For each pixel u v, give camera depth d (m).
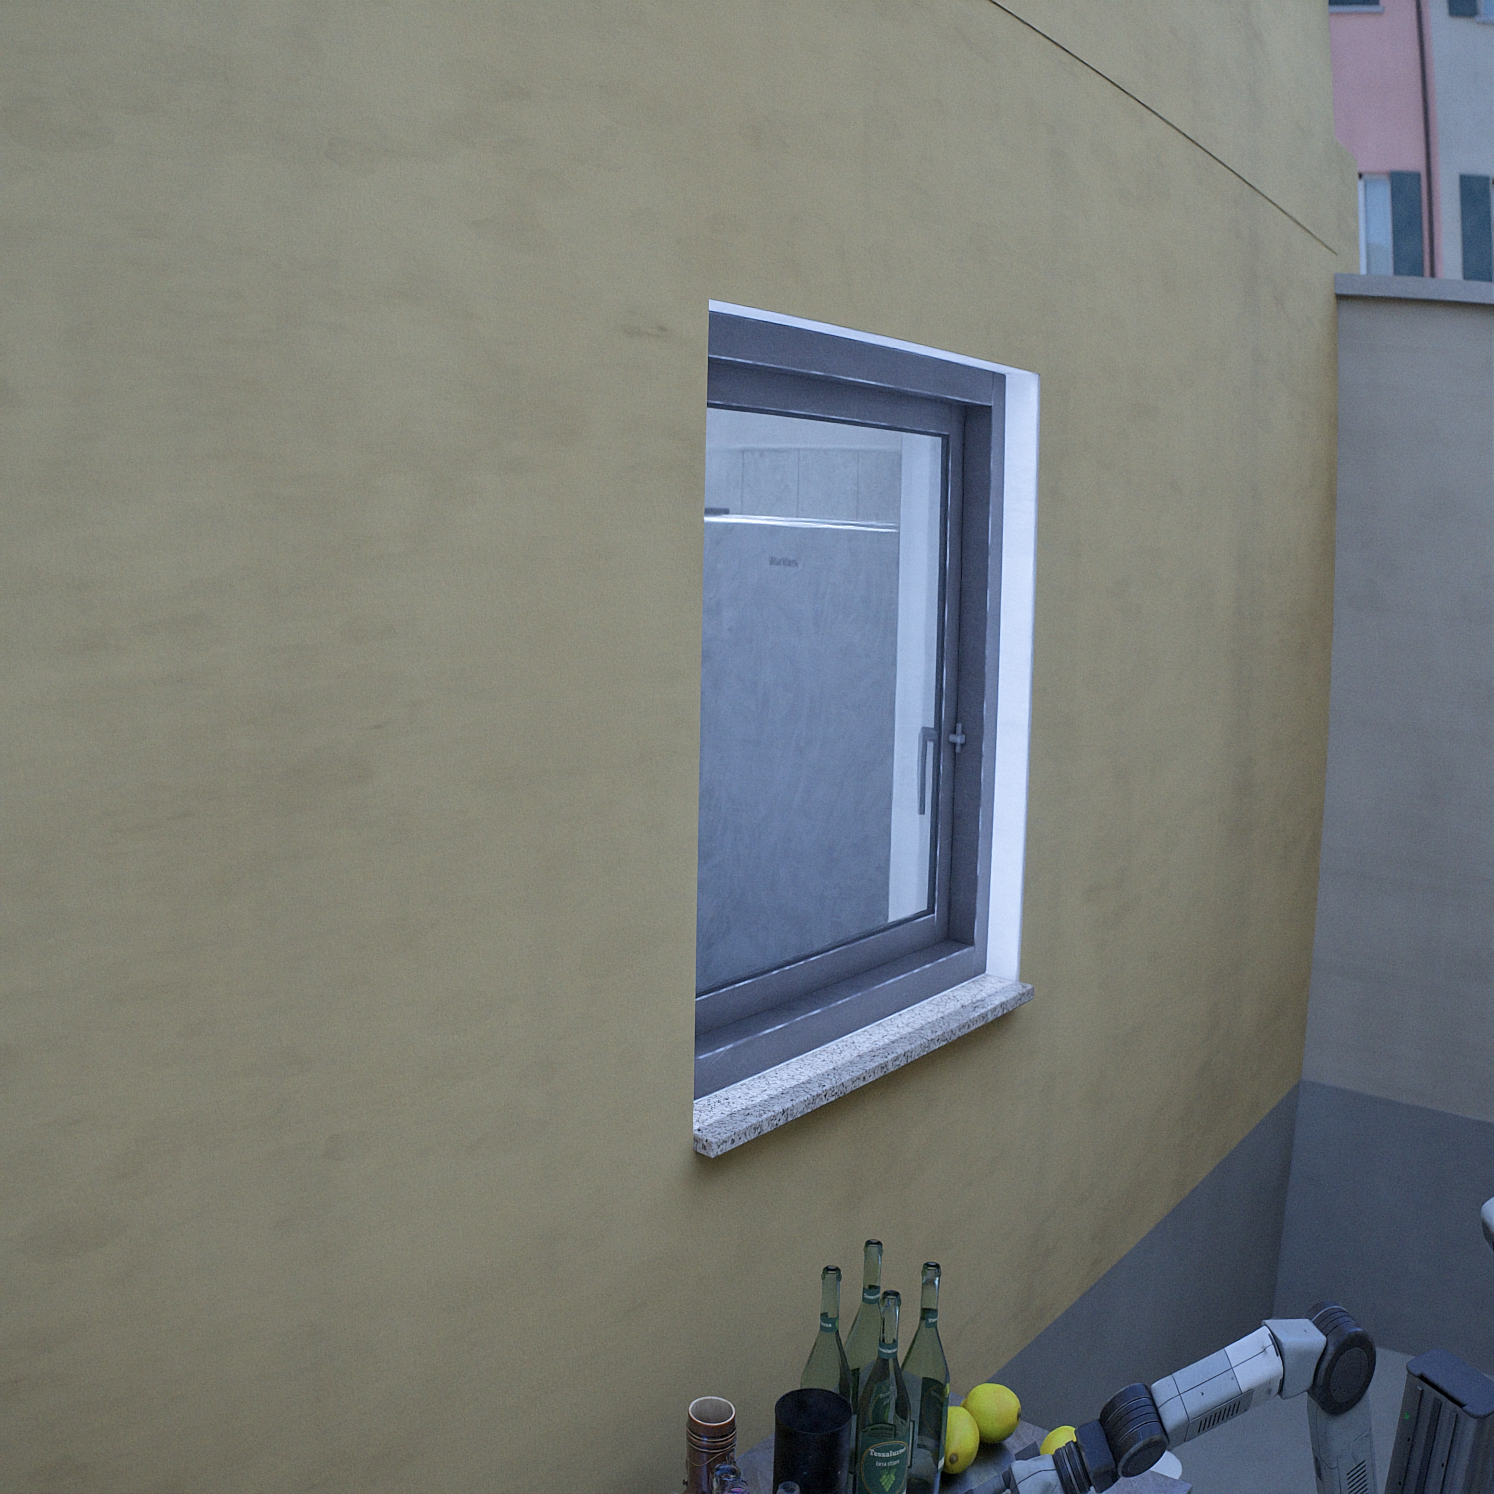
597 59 1.619
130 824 1.252
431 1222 1.579
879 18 2.043
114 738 1.232
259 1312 1.398
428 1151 1.569
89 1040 1.228
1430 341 3.758
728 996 2.166
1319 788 4.055
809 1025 2.227
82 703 1.202
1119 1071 3.016
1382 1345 4.007
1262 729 3.575
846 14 1.980
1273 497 3.531
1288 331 3.576
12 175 1.081
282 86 1.296
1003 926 2.620
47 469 1.150
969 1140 2.517
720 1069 2.068
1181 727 3.119
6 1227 1.160
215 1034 1.342
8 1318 1.161
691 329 1.789
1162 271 2.888
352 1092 1.481
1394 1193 3.979
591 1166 1.776
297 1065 1.423
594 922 1.747
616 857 1.767
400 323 1.446
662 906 1.839
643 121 1.689
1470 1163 3.801
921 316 2.184
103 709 1.220
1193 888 3.264
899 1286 2.380
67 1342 1.214
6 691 1.138
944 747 2.580
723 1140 1.919
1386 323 3.850
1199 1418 1.609
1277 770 3.705
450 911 1.571
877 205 2.073
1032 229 2.438
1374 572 3.950
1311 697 3.916
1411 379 3.813
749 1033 2.131
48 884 1.186
